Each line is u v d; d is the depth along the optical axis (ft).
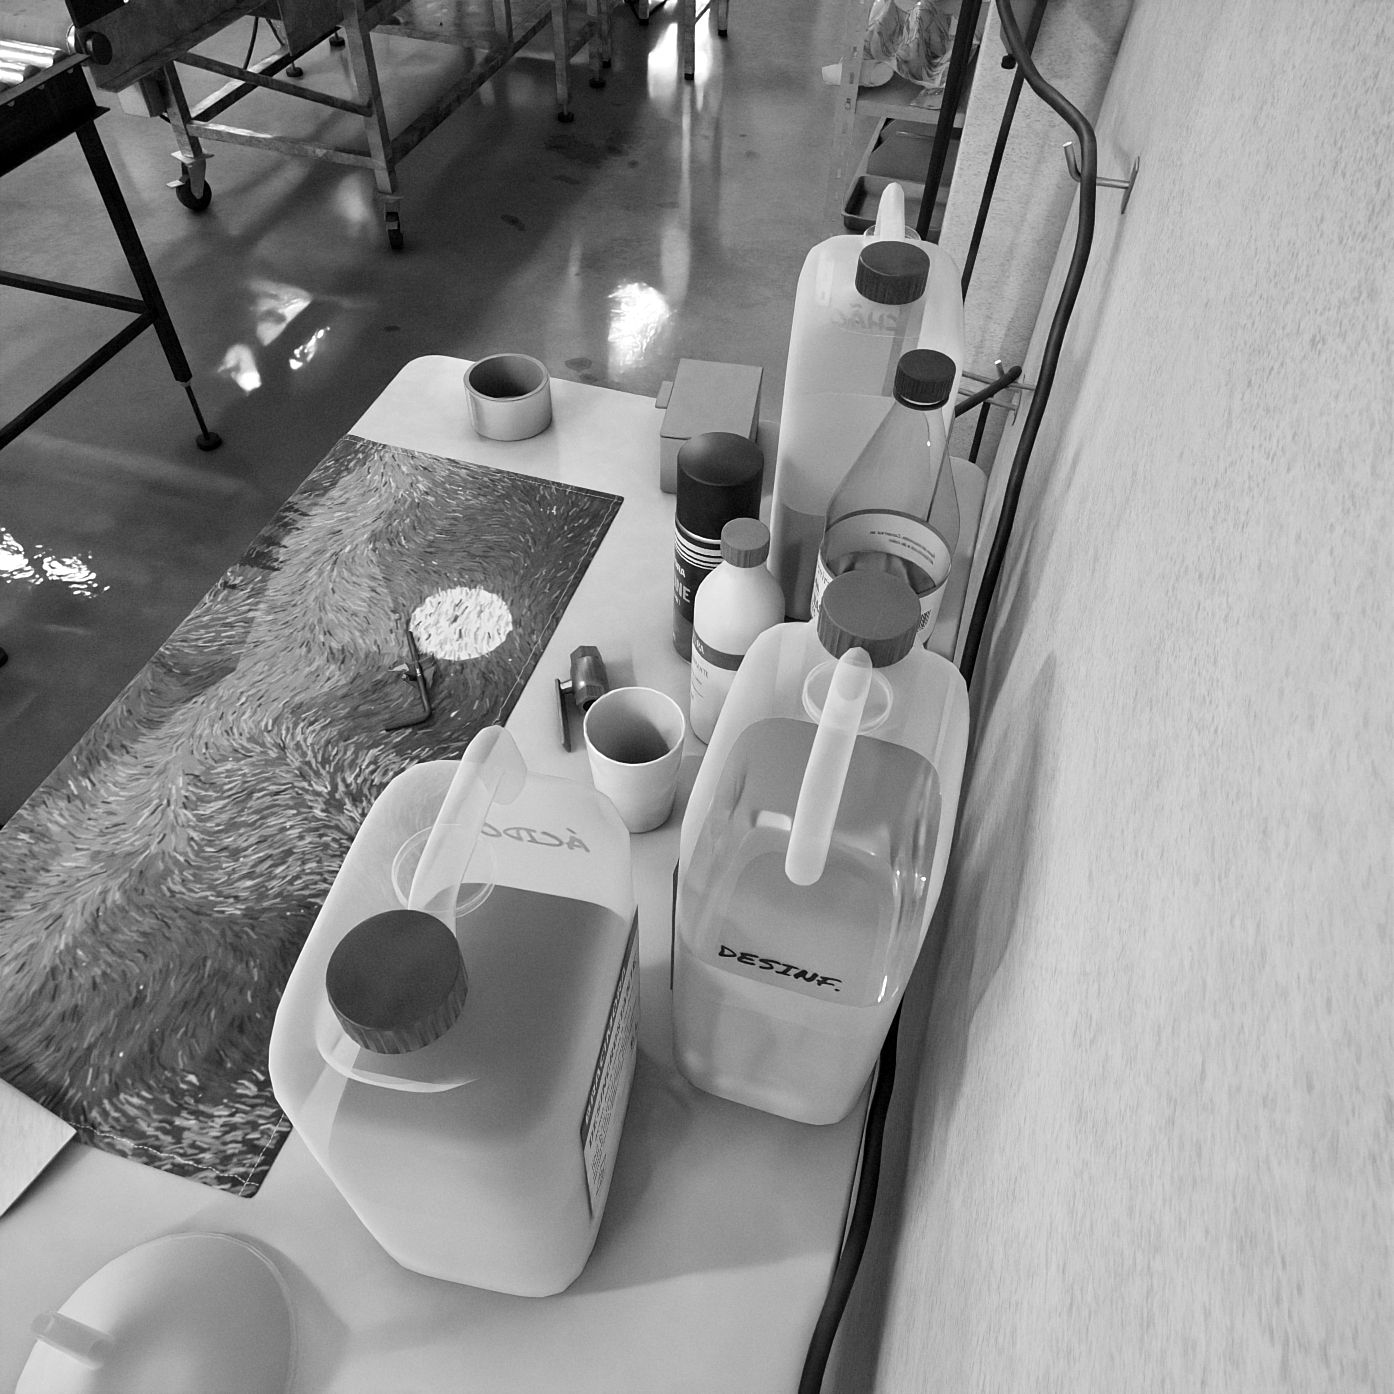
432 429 3.679
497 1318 1.963
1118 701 1.326
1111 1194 0.907
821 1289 2.005
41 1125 2.114
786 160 10.843
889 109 7.837
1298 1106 0.621
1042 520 2.668
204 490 7.340
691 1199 2.099
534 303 8.999
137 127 10.912
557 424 3.715
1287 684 0.792
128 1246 2.030
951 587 3.231
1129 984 0.996
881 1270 2.255
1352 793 0.647
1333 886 0.642
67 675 6.245
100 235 9.513
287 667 2.961
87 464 7.485
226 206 9.925
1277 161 1.227
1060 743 1.651
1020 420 4.409
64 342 8.435
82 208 9.812
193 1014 2.316
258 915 2.470
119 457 7.544
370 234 9.673
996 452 5.653
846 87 7.802
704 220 10.001
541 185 10.372
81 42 6.085
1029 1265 1.111
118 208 6.363
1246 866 0.783
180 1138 2.152
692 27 11.680
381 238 9.632
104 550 6.931
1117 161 3.100
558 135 11.091
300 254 9.411
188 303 8.851
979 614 2.786
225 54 12.169
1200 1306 0.688
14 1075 2.228
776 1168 2.139
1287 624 0.822
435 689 2.921
